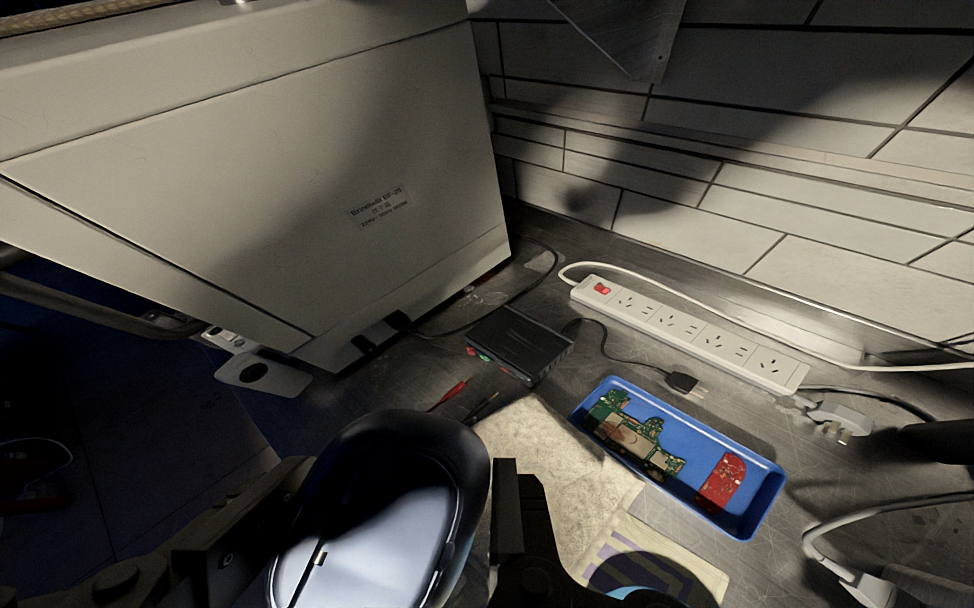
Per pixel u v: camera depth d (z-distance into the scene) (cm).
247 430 126.1
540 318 49.7
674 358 43.1
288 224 27.5
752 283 43.0
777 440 35.6
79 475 121.8
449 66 28.0
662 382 41.2
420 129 30.0
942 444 31.0
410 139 30.0
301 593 6.9
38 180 17.1
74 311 23.7
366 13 21.8
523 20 34.9
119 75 16.7
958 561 28.2
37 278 209.1
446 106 30.3
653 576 29.6
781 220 34.7
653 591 5.3
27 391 142.3
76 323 177.0
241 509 7.2
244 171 23.0
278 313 32.6
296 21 19.8
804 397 38.2
